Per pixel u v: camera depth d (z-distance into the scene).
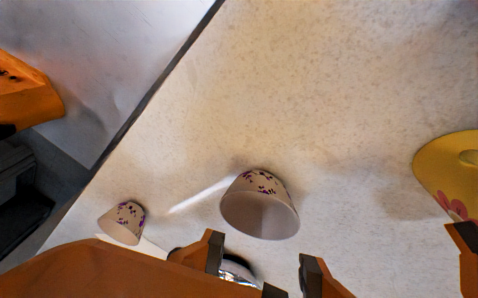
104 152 0.499
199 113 0.206
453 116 0.142
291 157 0.203
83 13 0.294
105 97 0.376
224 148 0.223
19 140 2.416
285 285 0.362
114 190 0.354
